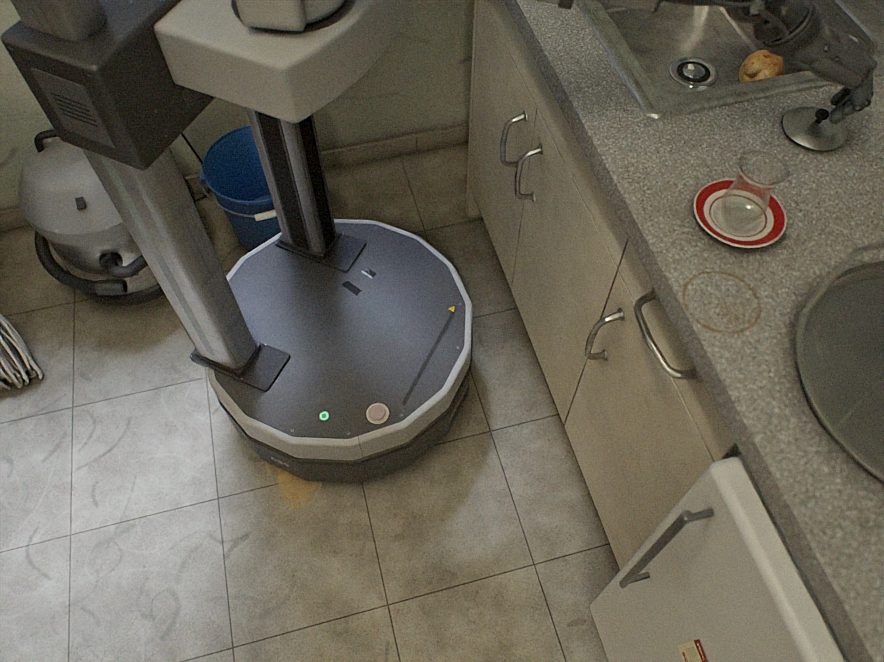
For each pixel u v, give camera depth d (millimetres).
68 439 1717
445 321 1598
